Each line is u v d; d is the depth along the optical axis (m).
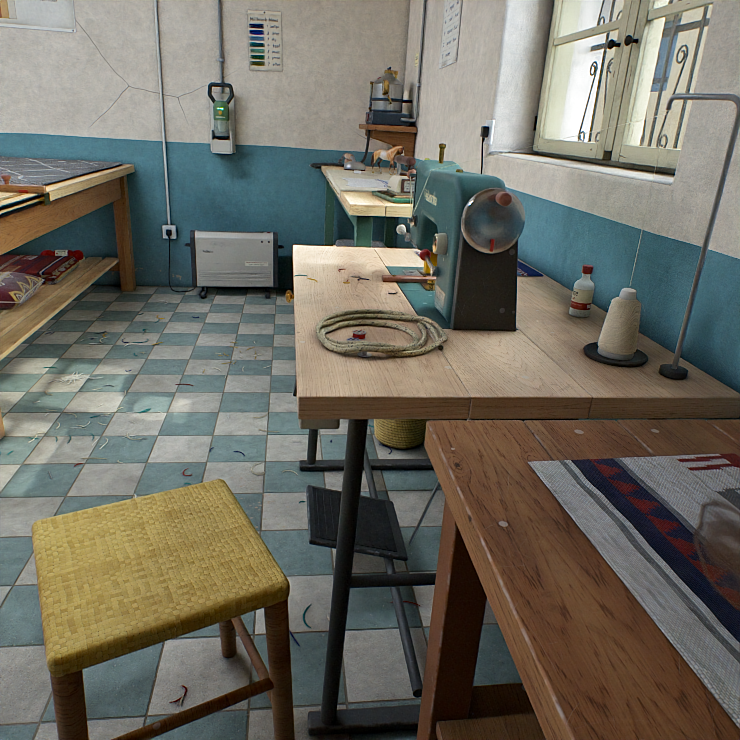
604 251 1.457
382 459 2.201
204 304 3.947
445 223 1.244
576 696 0.437
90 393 2.629
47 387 2.664
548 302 1.451
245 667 1.367
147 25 3.706
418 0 3.570
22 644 1.393
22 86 3.751
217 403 2.608
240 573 0.972
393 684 1.346
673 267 1.195
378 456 2.266
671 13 1.491
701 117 1.118
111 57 3.747
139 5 3.664
